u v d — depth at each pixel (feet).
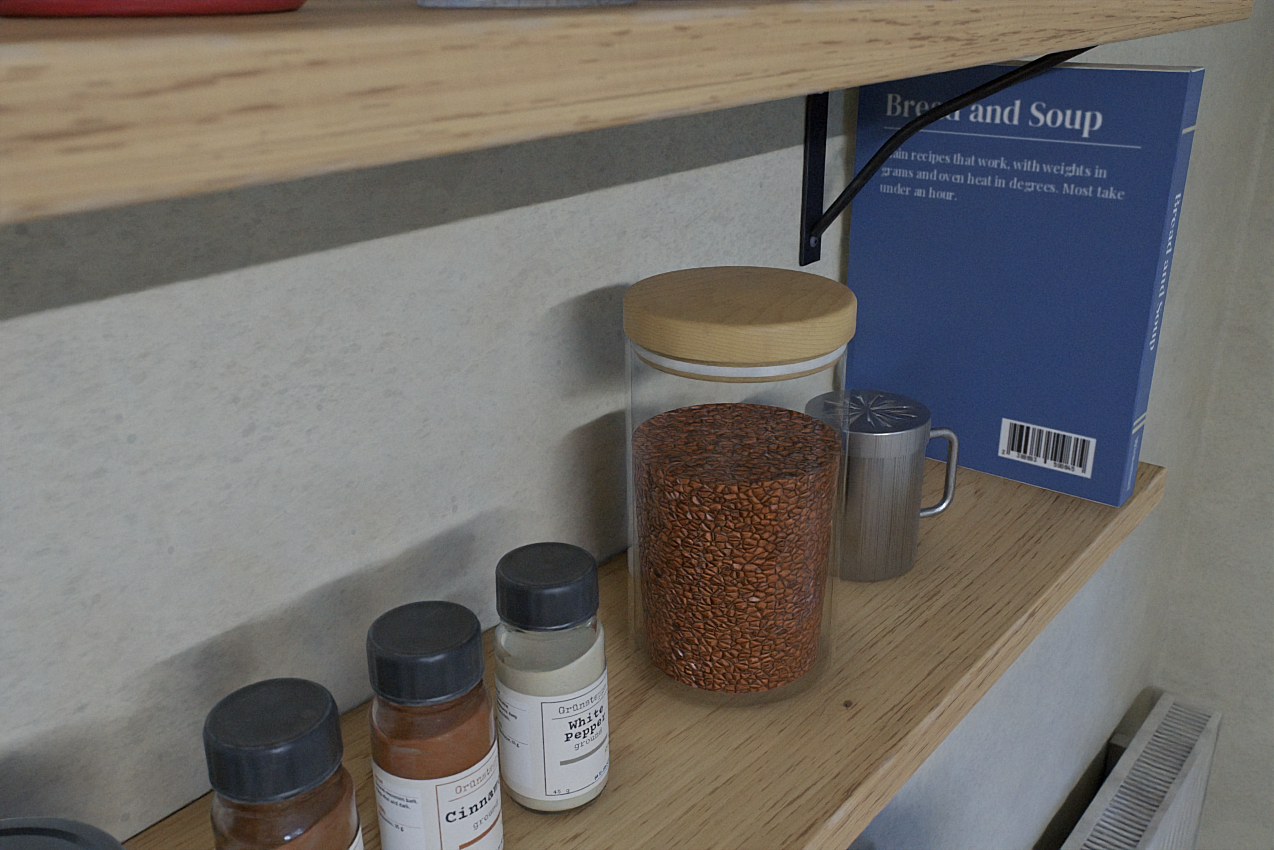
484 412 1.790
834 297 1.587
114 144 0.558
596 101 0.816
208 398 1.408
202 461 1.422
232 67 0.596
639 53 0.840
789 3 0.990
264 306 1.440
